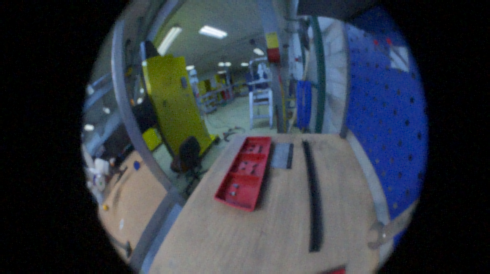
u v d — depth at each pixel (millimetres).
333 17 110
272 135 446
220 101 5679
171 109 1202
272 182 257
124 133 644
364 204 105
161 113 1041
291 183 241
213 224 175
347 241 69
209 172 327
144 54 510
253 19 1584
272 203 208
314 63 684
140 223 104
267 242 134
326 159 268
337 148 287
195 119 1760
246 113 3451
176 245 106
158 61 784
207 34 1734
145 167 409
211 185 279
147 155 200
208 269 78
